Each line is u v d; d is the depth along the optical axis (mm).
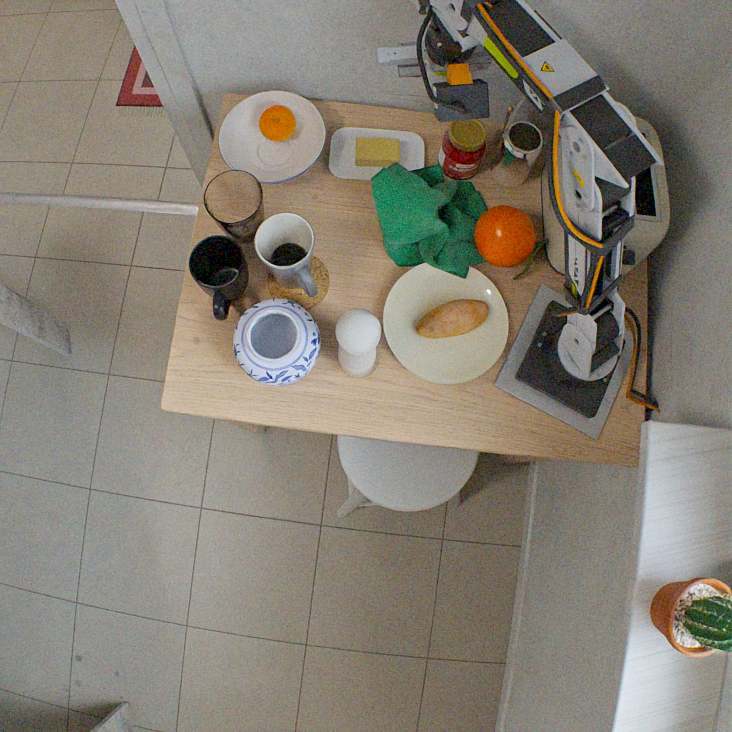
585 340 810
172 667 1571
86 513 1649
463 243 1003
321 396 965
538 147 917
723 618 523
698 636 564
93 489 1662
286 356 876
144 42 938
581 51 847
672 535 678
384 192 907
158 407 1707
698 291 875
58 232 1807
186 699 1554
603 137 569
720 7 682
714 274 828
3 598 1596
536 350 956
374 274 1003
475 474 1679
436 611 1608
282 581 1621
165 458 1681
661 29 757
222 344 979
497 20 592
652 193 845
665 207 838
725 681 638
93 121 1883
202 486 1668
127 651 1577
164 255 1792
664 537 678
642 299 999
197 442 1690
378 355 978
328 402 963
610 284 759
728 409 758
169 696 1555
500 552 1639
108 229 1808
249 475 1675
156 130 1874
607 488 1146
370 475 1235
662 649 652
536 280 1003
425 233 948
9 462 1672
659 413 969
